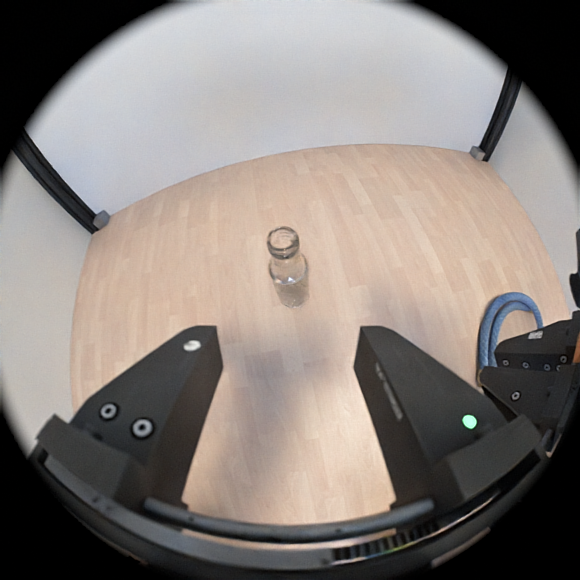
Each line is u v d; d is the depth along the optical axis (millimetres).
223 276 343
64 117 148
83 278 391
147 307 337
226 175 443
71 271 363
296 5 117
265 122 372
